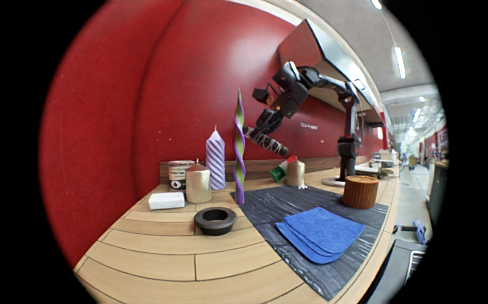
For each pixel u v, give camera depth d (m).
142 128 0.402
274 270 0.090
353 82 0.444
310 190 0.353
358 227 0.112
